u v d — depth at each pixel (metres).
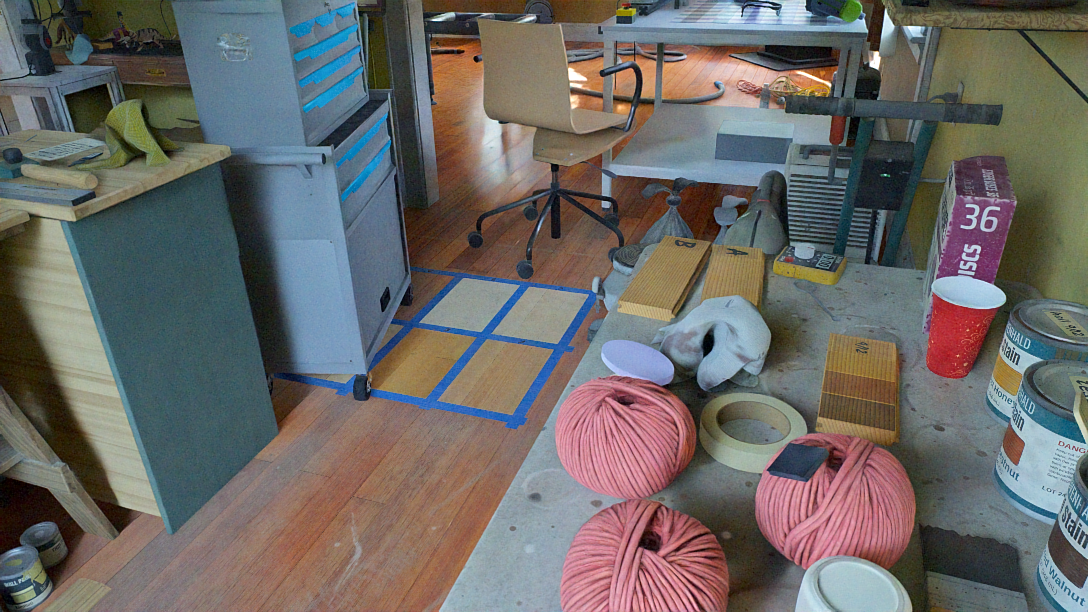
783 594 0.649
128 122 1.621
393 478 1.910
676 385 0.934
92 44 3.384
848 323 1.061
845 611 0.519
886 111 1.292
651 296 1.106
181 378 1.710
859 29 2.922
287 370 2.202
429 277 2.951
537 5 7.761
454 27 4.873
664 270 1.184
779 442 0.793
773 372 0.955
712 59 6.934
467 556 1.675
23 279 1.507
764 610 0.635
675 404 0.739
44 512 1.828
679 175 3.351
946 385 0.921
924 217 2.474
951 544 0.677
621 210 3.553
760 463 0.781
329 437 2.066
